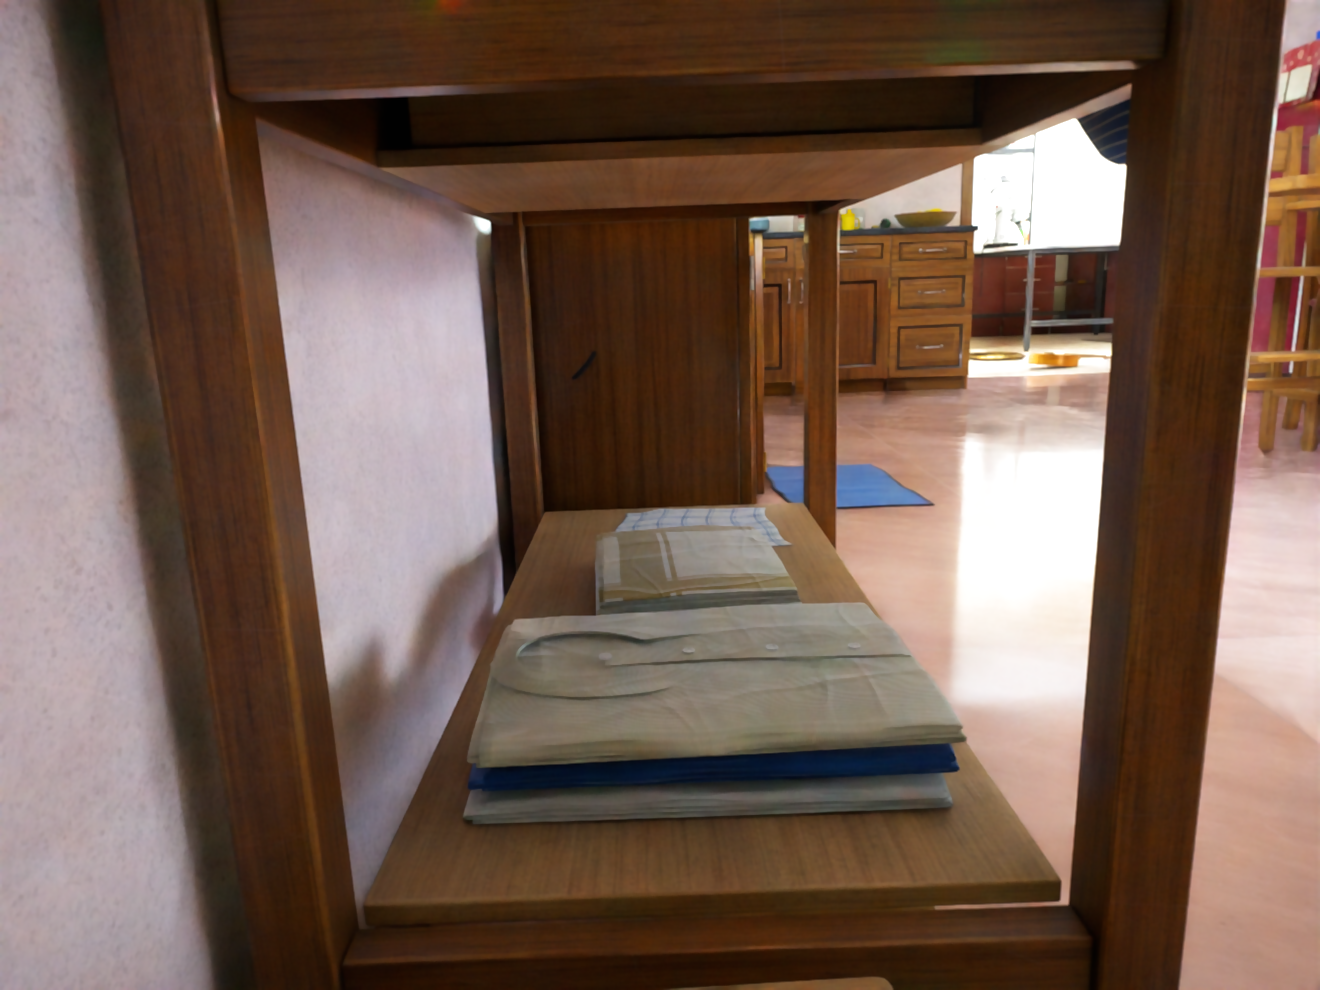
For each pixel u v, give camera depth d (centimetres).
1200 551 43.5
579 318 140.1
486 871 54.3
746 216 131.0
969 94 66.0
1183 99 38.9
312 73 39.5
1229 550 193.7
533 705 61.1
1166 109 39.8
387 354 85.1
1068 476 267.5
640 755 56.9
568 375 142.1
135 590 43.0
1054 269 821.2
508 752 56.7
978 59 39.5
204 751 48.9
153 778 44.0
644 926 51.4
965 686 134.9
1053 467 280.3
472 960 49.4
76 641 38.6
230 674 44.7
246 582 43.6
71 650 38.2
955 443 325.2
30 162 36.8
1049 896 51.9
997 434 339.9
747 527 110.8
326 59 39.4
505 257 131.0
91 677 39.5
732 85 65.8
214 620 44.0
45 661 36.6
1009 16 39.1
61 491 38.0
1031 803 104.8
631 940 50.3
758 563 94.6
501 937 50.9
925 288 460.1
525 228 137.0
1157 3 39.0
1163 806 46.6
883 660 66.8
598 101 66.0
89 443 40.0
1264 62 38.6
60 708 37.4
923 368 469.3
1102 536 46.9
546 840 57.1
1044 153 634.1
